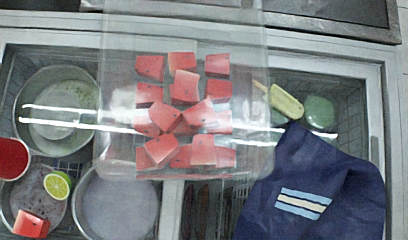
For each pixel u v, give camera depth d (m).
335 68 0.735
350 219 0.654
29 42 0.714
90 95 0.868
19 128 0.779
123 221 0.794
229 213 1.060
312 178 0.640
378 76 0.733
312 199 0.606
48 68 0.797
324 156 0.686
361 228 0.643
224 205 1.119
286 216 0.605
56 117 0.846
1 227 0.794
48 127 0.831
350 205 0.660
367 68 0.737
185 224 1.067
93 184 0.808
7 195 0.769
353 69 0.735
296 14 0.746
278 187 0.647
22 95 0.795
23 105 0.812
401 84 0.710
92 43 0.716
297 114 0.688
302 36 0.729
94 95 0.865
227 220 1.064
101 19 0.727
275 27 0.747
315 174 0.647
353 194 0.653
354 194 0.652
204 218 1.042
